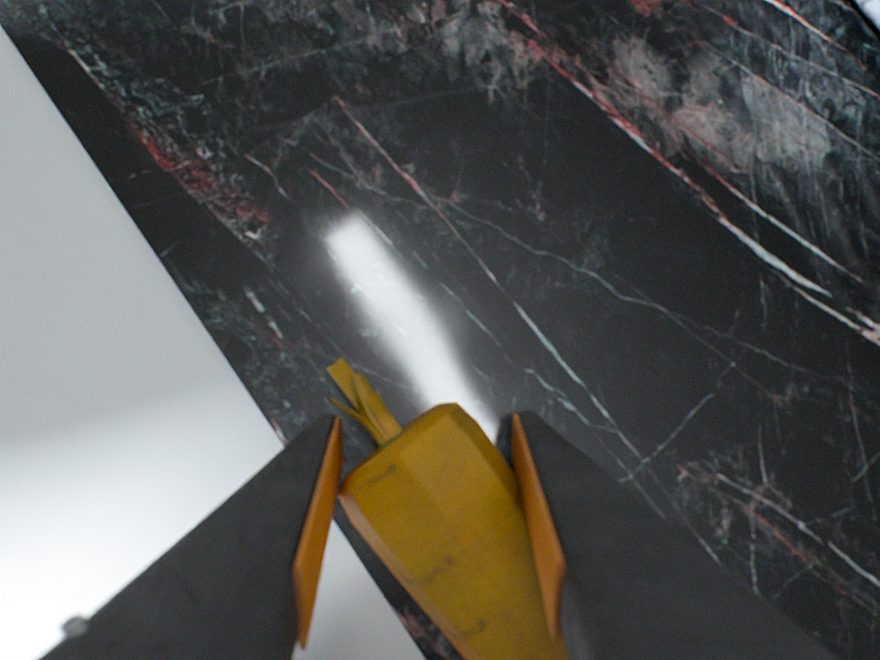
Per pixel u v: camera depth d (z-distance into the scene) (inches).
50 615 6.35
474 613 5.33
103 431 6.60
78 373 6.68
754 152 7.12
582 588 3.96
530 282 6.86
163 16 7.19
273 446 6.62
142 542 6.46
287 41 7.18
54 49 7.11
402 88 7.13
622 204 7.00
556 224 6.95
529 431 5.80
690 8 7.34
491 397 6.68
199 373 6.70
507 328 6.79
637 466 6.62
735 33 7.31
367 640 6.38
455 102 7.12
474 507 5.35
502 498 5.44
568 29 7.27
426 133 7.07
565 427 6.66
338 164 7.00
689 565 4.07
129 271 6.84
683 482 6.60
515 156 7.05
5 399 6.63
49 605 6.36
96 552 6.44
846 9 7.38
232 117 7.04
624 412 6.69
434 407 5.82
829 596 6.48
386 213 6.93
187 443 6.60
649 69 7.23
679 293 6.88
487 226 6.94
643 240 6.95
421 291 6.82
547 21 7.28
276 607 3.87
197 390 6.68
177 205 6.89
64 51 7.11
